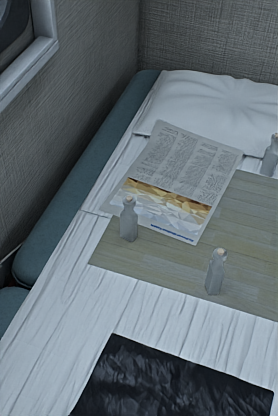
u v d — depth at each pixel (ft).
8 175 3.201
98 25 3.955
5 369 2.591
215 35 4.772
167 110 3.815
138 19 4.884
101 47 4.145
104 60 4.295
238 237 3.231
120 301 2.890
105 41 4.195
